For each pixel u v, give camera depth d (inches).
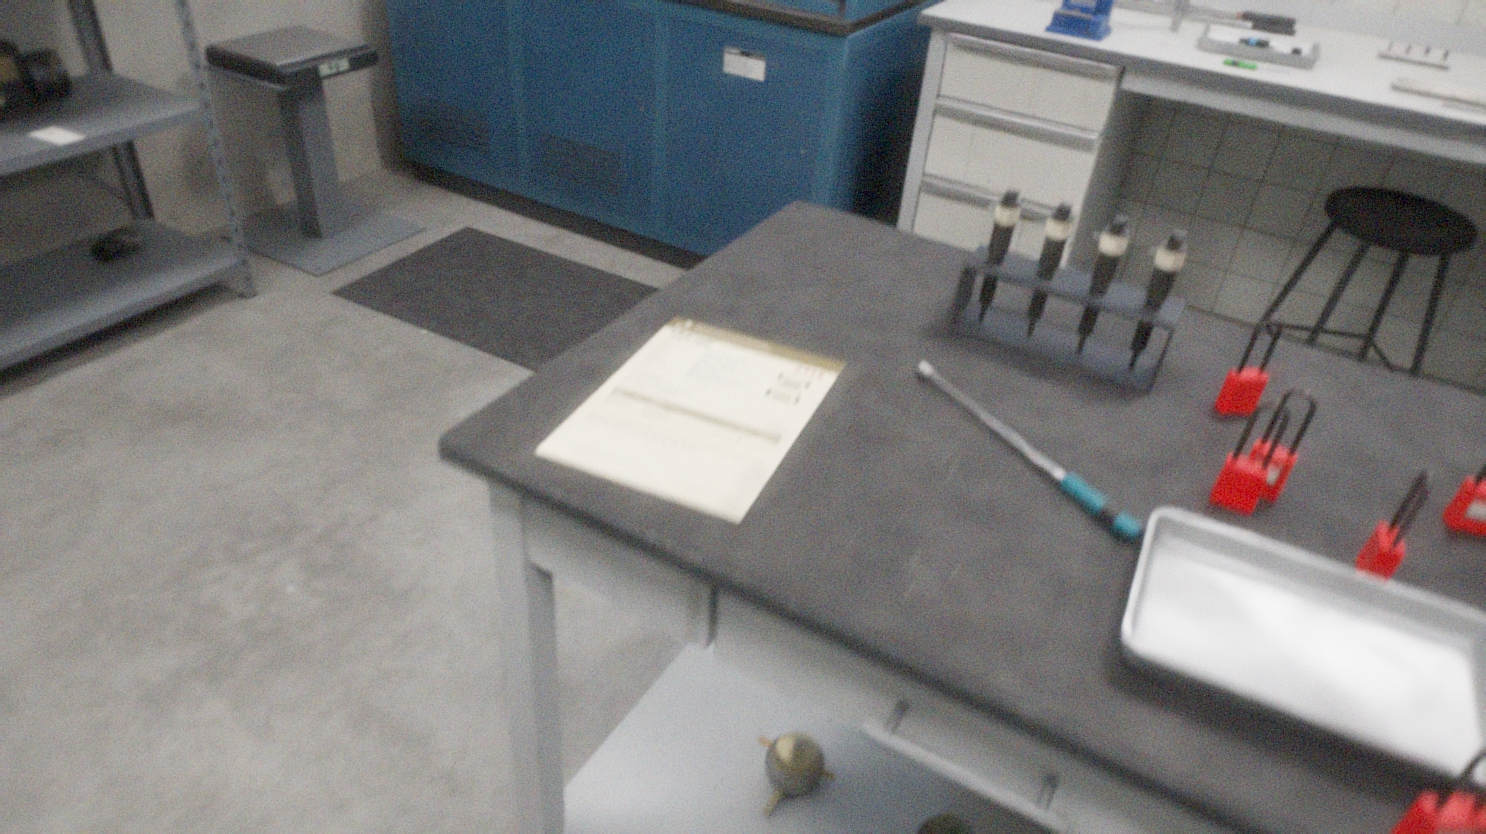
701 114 112.90
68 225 110.32
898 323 46.38
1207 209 121.52
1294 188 115.61
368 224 129.50
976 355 44.44
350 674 69.92
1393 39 103.48
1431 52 100.13
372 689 69.00
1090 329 44.06
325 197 122.68
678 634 37.03
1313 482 38.23
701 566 32.39
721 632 35.40
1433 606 31.37
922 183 106.68
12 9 98.49
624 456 36.35
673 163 118.10
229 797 61.48
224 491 84.92
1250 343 40.28
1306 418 35.35
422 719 67.25
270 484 86.10
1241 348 46.80
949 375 42.84
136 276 105.02
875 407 40.34
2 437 88.74
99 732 64.61
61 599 73.68
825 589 31.46
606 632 74.88
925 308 47.83
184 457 88.27
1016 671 29.21
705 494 34.87
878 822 54.56
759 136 110.40
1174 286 127.91
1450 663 30.70
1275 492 36.89
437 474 88.88
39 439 88.88
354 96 137.96
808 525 33.97
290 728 65.91
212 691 67.89
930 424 39.61
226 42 112.31
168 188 118.98
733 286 48.27
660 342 43.28
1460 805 24.37
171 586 75.53
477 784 63.48
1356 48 99.13
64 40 103.55
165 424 92.01
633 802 54.48
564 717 68.23
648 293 119.76
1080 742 27.59
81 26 103.53
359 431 93.28
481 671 70.98
